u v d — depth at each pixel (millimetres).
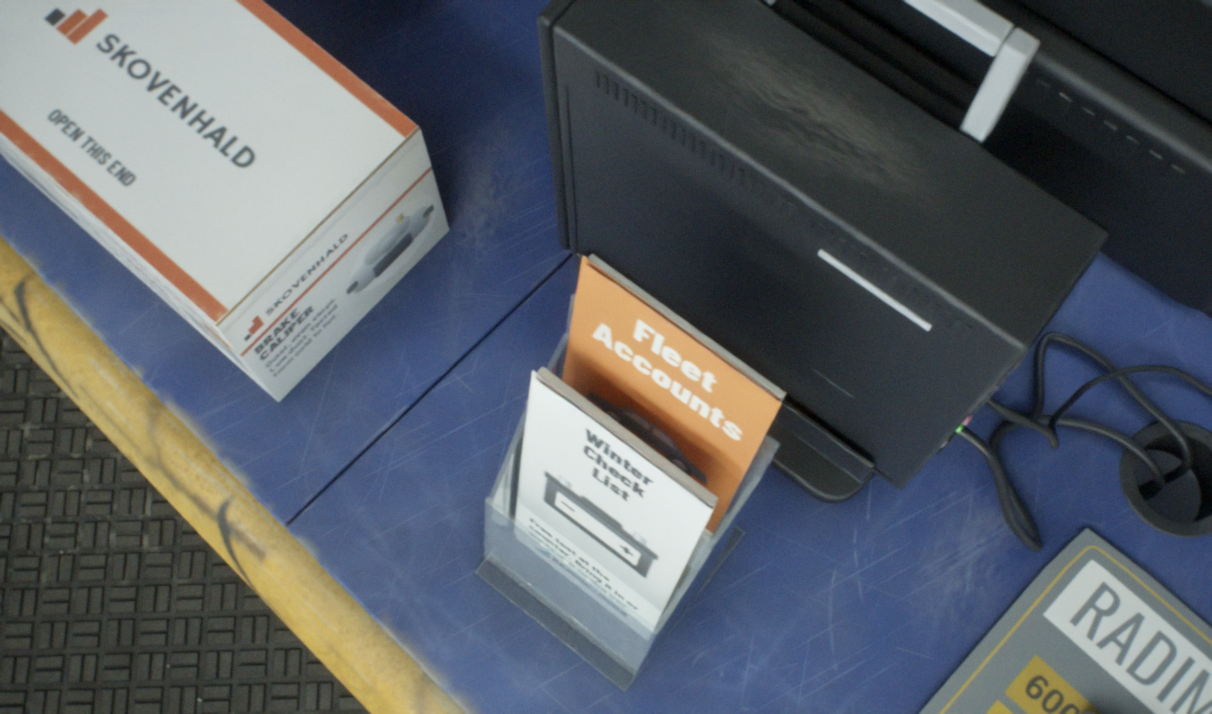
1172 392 812
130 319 824
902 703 753
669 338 535
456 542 781
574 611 769
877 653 762
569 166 668
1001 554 780
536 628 765
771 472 795
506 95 875
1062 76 510
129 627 1756
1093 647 761
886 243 523
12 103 720
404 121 717
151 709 1723
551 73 592
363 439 801
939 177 533
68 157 709
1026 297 516
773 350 687
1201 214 541
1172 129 500
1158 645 761
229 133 714
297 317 750
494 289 831
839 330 610
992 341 520
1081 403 809
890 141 538
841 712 751
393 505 788
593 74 562
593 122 604
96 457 1832
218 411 806
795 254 576
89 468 1827
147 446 833
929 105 552
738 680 757
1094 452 800
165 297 798
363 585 773
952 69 581
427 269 836
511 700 753
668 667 759
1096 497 791
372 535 782
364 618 790
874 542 782
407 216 779
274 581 807
